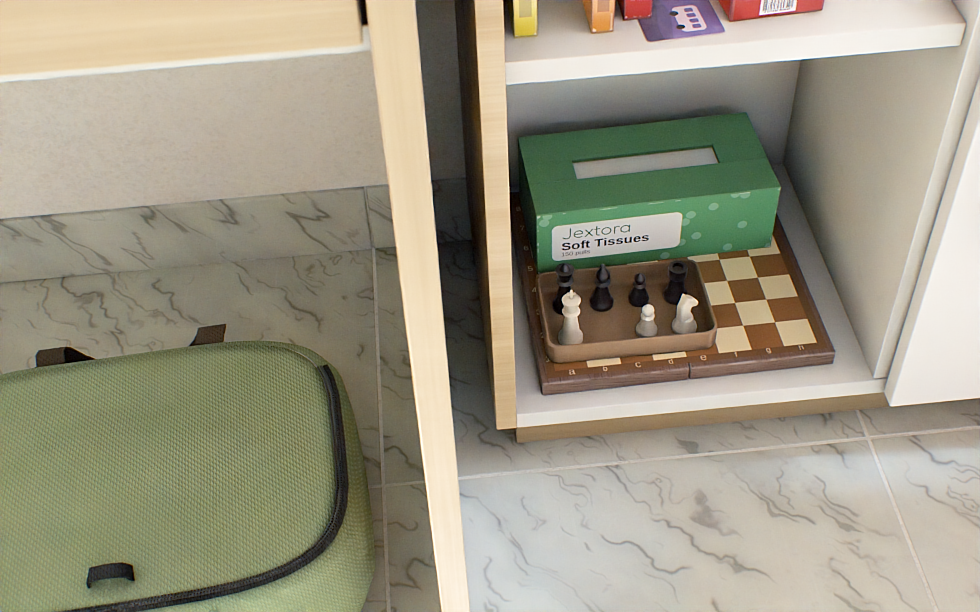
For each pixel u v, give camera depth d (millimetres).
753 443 1118
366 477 1052
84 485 971
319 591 929
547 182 1126
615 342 1054
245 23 465
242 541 930
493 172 858
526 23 820
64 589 906
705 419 1129
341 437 996
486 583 1027
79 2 452
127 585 907
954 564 1021
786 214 1217
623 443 1124
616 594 1015
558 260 1138
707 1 848
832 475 1090
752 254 1156
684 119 1183
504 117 825
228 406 1027
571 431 1124
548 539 1055
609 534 1056
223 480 971
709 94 1203
